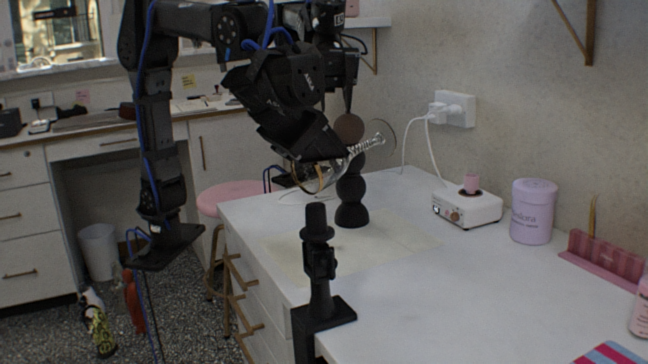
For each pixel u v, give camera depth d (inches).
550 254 32.26
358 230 37.85
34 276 76.19
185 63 96.31
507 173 40.21
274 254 34.66
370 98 58.78
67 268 78.48
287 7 45.79
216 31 24.13
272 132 26.70
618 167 30.22
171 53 31.09
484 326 25.29
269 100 23.75
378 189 46.36
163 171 32.72
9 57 121.21
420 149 51.28
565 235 34.82
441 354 23.40
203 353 69.56
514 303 27.10
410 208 41.54
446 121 44.61
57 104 87.44
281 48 24.20
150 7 27.51
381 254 33.90
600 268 29.42
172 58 31.26
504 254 32.78
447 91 44.62
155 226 34.51
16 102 83.84
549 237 33.81
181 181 34.06
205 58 97.80
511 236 34.86
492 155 41.50
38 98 83.97
